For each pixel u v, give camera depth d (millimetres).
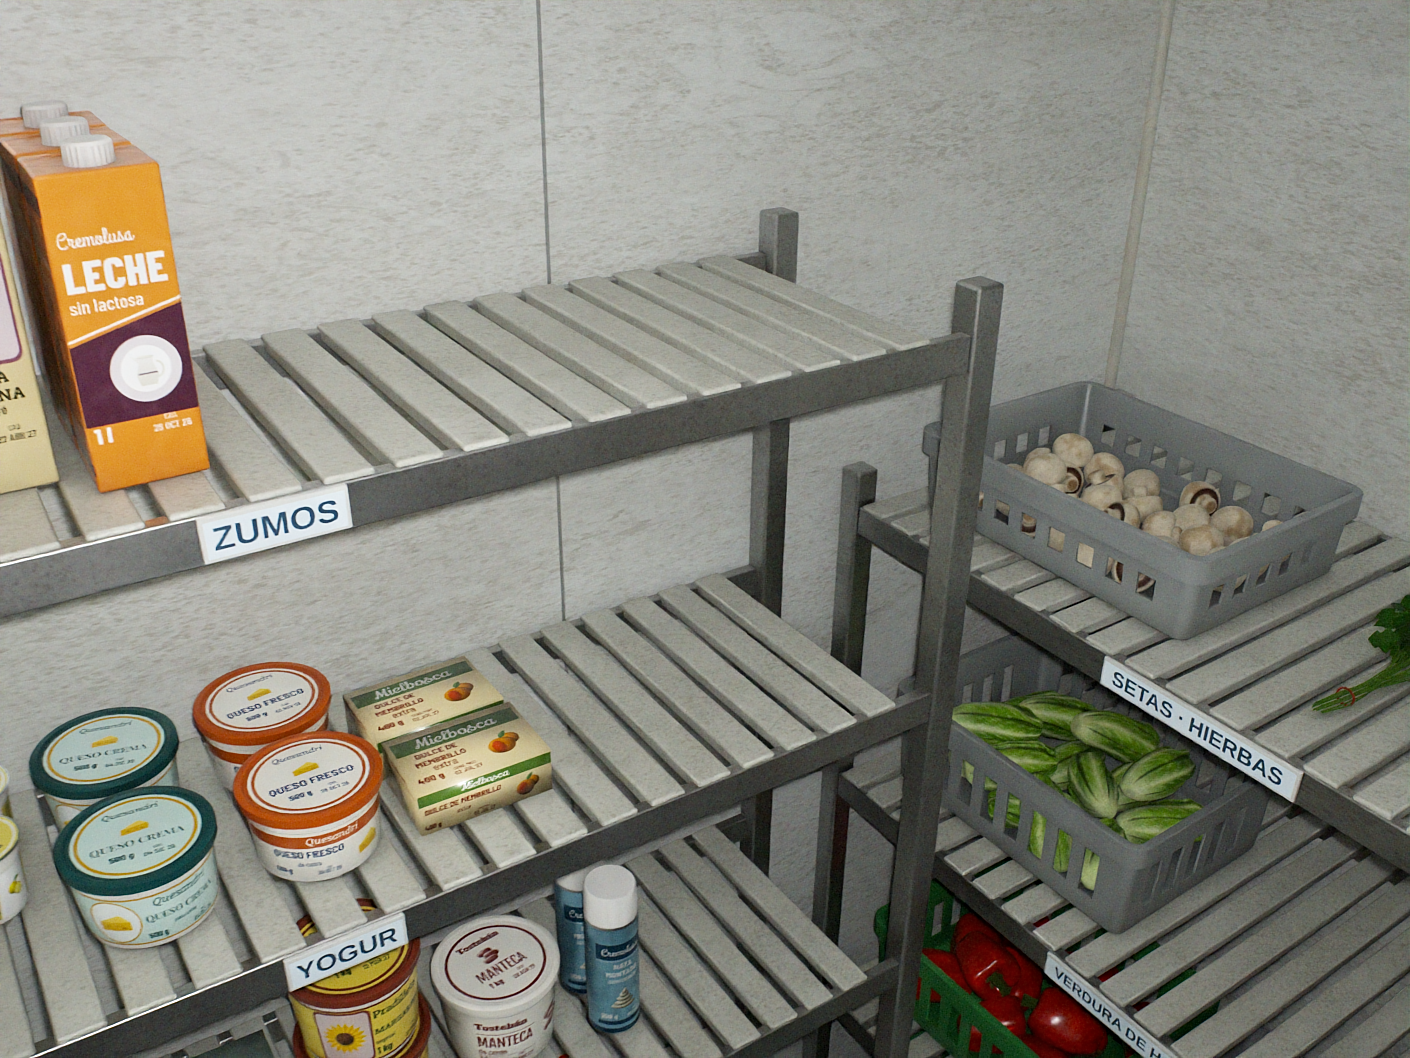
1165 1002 1377
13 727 1124
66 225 745
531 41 1146
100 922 959
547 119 1185
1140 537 1270
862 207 1437
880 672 1783
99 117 974
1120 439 1623
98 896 939
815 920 1878
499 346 1079
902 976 1493
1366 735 1143
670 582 1498
